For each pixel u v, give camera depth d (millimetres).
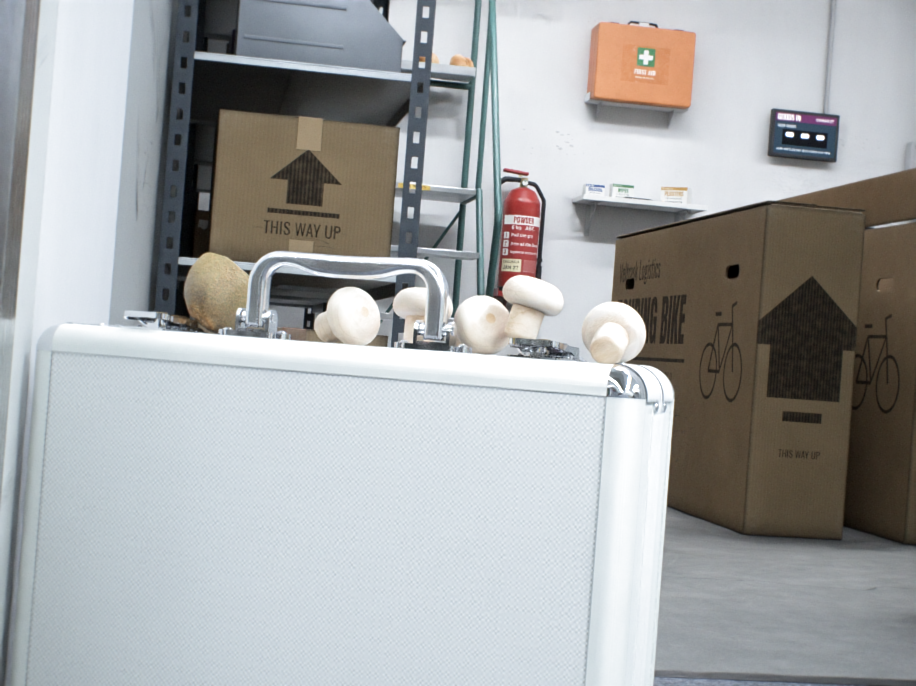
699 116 6880
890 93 7034
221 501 992
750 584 2951
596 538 912
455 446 943
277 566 978
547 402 925
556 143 6769
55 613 1028
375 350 967
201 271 1052
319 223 3277
